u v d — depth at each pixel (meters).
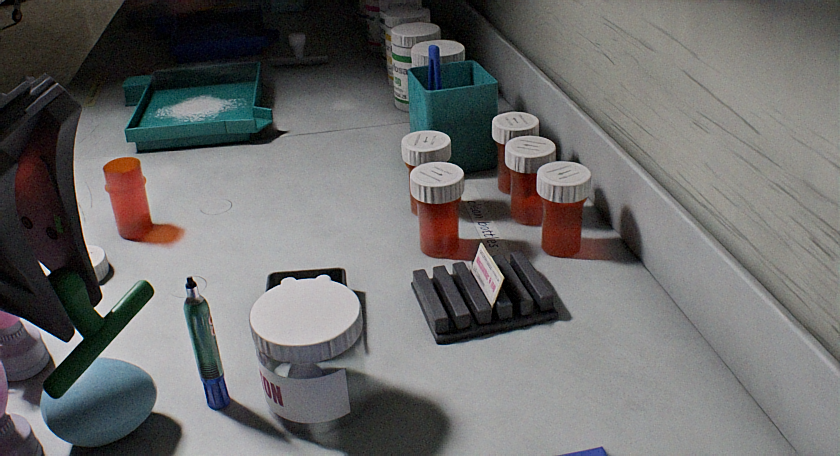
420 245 0.694
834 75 0.401
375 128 0.942
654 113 0.627
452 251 0.683
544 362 0.540
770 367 0.466
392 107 1.003
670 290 0.602
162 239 0.708
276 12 1.474
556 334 0.570
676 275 0.590
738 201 0.513
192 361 0.545
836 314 0.414
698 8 0.539
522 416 0.490
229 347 0.561
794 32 0.433
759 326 0.477
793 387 0.441
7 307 0.365
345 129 0.943
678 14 0.569
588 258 0.664
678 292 0.588
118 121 0.984
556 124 0.832
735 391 0.498
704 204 0.560
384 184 0.805
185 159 0.871
